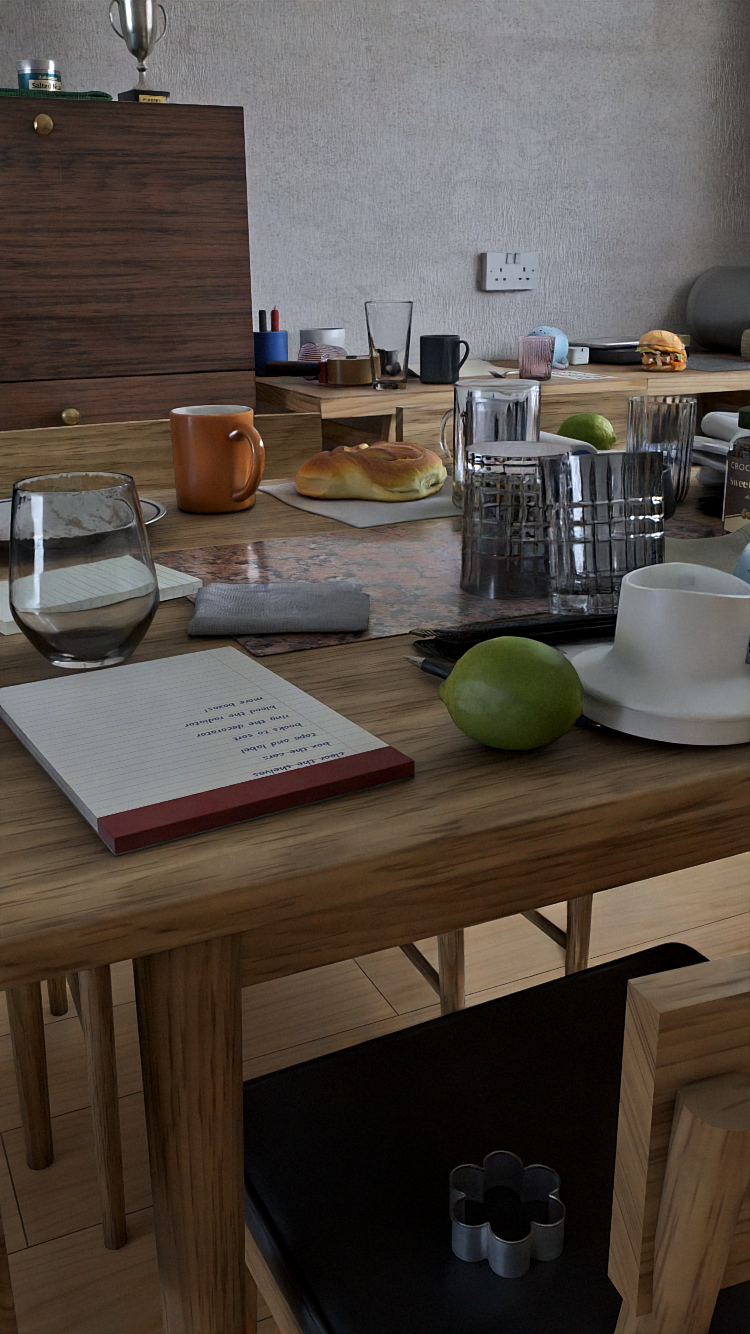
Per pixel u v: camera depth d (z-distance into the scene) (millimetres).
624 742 602
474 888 614
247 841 503
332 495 1196
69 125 2053
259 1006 1646
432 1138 743
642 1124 325
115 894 462
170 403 2268
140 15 2245
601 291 3060
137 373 2225
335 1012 1631
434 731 618
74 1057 1544
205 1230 587
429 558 967
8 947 436
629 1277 344
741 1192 322
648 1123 322
